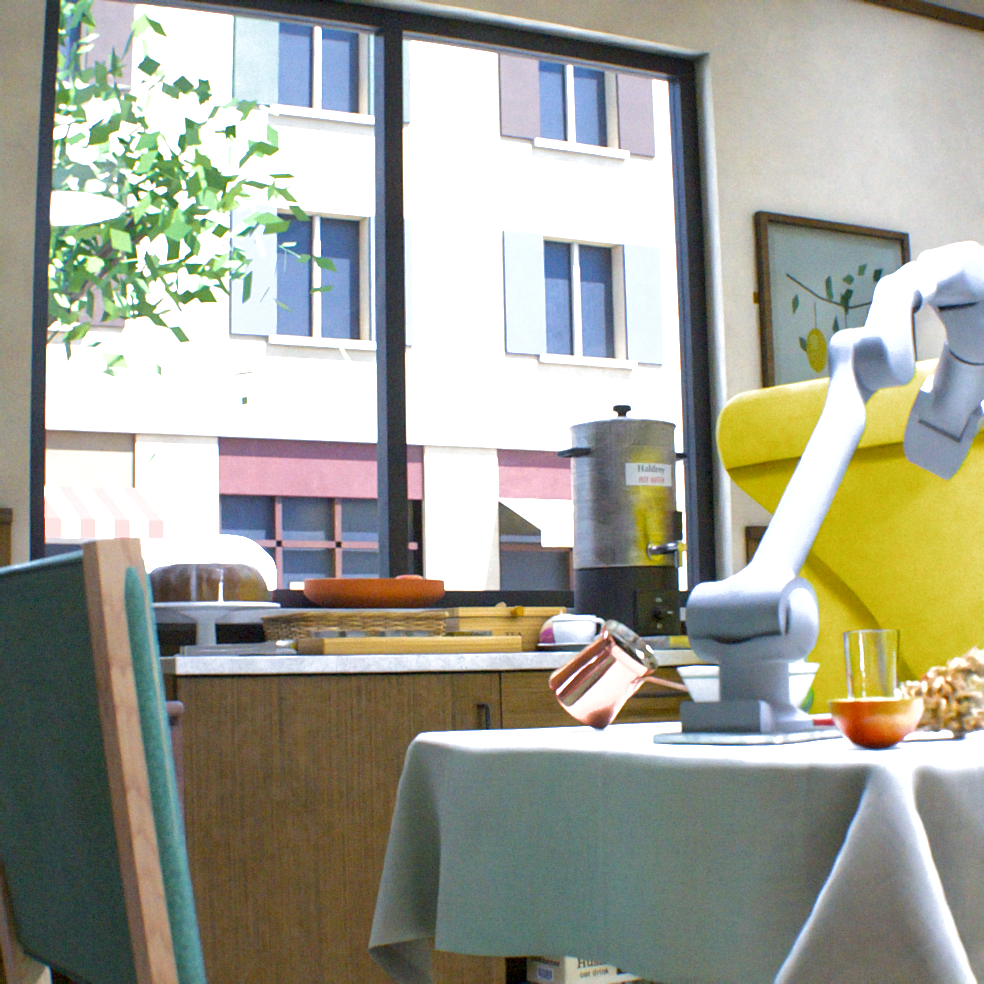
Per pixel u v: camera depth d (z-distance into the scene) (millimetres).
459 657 3156
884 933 1205
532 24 4115
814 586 2970
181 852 1214
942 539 2770
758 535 4217
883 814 1229
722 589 1577
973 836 1268
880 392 2852
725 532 4232
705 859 1435
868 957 1206
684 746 1502
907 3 4647
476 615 3474
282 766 2992
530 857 1698
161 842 1205
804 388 2967
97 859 1277
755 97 4377
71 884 1347
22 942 1513
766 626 1530
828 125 4482
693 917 1442
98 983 1334
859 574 2883
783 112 4415
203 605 3130
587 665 1910
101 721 1243
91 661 1244
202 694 2937
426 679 3134
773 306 4319
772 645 1526
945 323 1930
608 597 3595
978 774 1278
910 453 2114
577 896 1630
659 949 1469
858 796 1274
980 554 2717
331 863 3015
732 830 1406
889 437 2836
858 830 1236
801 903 1321
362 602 3632
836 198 4468
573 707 1909
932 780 1259
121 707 1201
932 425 2062
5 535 3389
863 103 4550
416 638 3156
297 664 3011
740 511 4227
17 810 1451
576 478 3677
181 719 2916
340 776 3039
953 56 4733
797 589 1542
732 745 1512
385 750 3084
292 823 2990
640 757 1537
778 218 4337
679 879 1458
